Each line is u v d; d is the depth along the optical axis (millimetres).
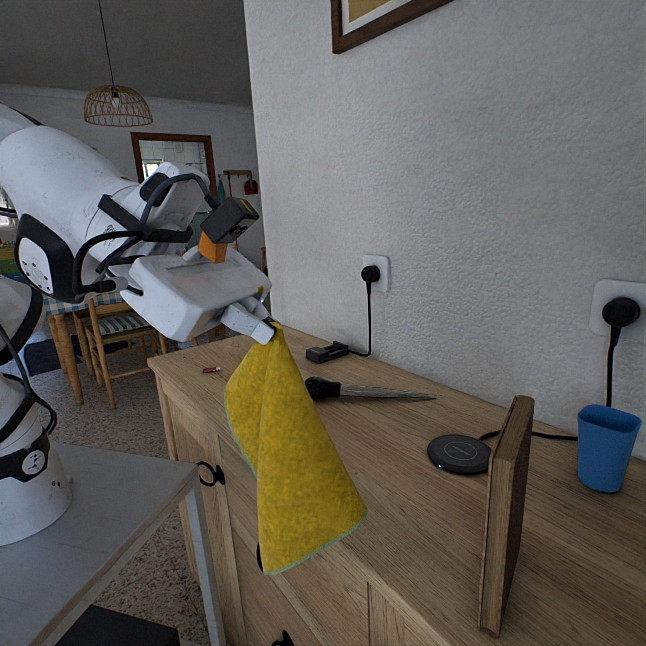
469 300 794
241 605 945
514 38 633
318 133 1040
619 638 375
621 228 576
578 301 640
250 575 843
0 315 612
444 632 388
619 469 532
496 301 750
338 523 427
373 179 925
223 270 433
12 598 553
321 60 976
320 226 1113
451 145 755
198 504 828
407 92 806
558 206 634
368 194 947
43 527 670
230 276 429
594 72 563
